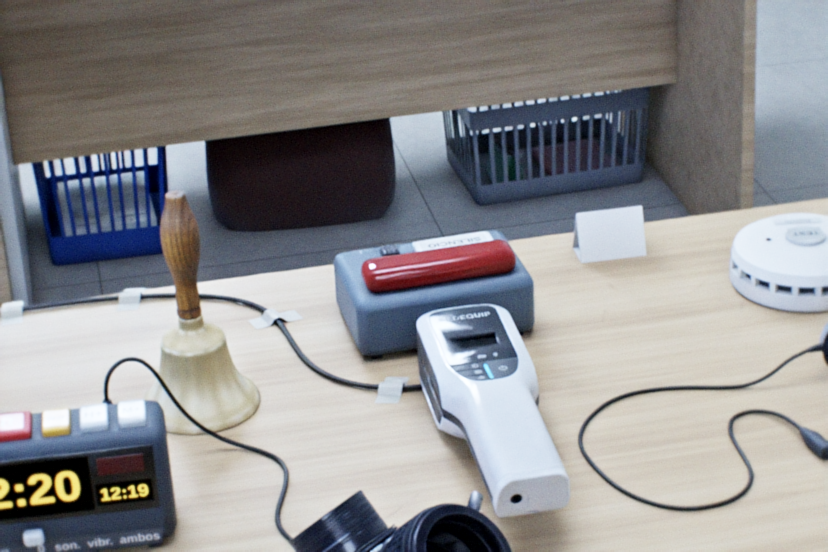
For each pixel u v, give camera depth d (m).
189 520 1.263
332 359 1.440
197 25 3.324
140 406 1.220
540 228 3.555
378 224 3.602
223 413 1.360
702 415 1.345
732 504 1.248
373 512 1.130
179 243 1.323
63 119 3.348
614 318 1.473
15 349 1.476
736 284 1.496
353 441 1.339
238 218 3.578
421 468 1.305
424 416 1.363
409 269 1.419
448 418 1.300
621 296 1.504
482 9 3.413
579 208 3.621
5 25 3.257
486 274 1.434
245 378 1.397
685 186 3.580
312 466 1.313
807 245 1.478
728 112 3.291
